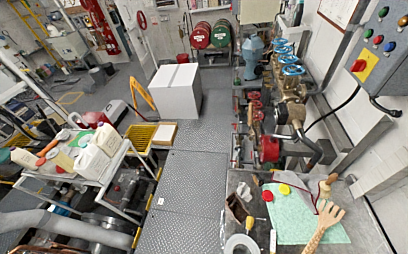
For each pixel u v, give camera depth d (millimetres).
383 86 502
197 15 3349
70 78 4179
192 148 2074
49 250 883
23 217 1033
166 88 2113
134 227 1739
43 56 4647
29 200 1902
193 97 2155
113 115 2532
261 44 1920
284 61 961
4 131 2766
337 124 823
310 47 1197
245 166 1769
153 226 1512
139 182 2018
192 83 2066
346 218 664
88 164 1119
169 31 3673
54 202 1659
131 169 2107
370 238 611
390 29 466
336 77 889
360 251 591
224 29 2942
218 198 1599
